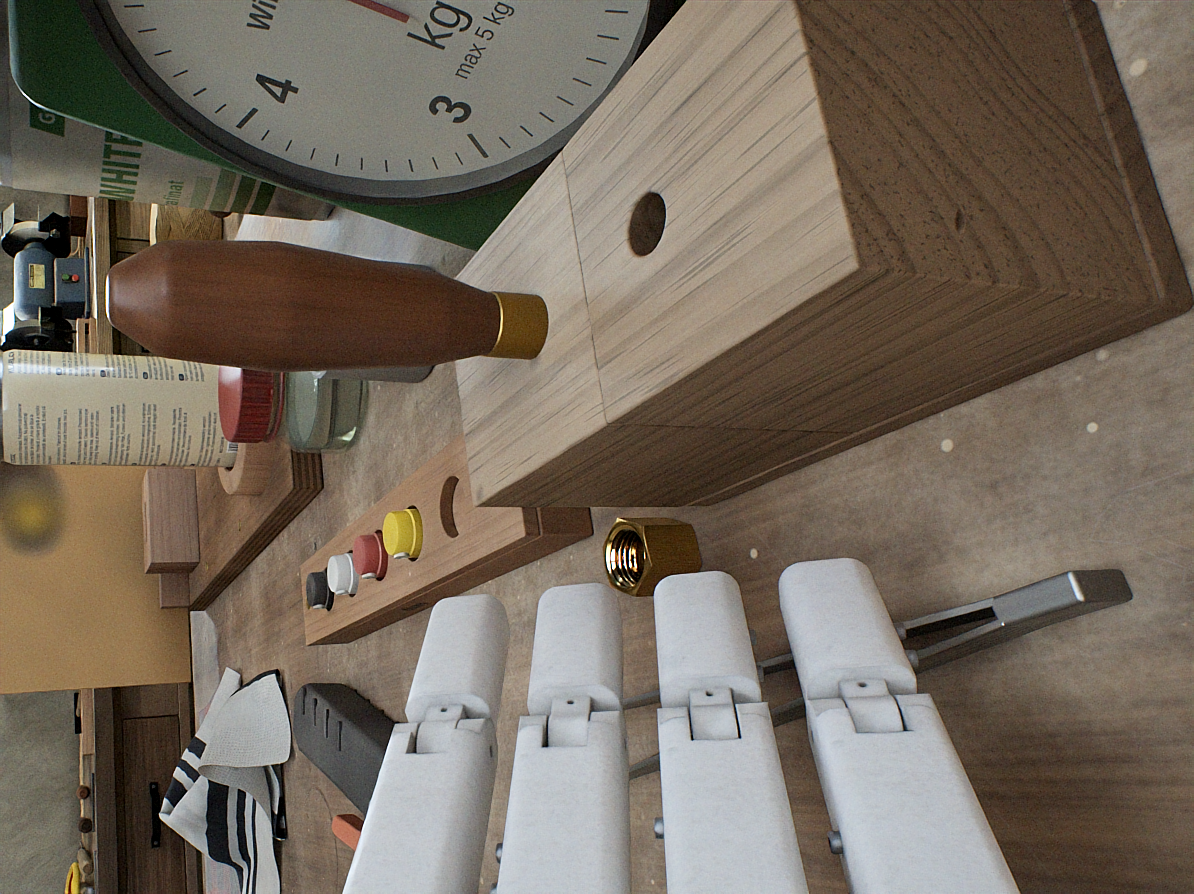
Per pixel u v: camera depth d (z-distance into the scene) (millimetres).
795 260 109
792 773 188
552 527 249
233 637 719
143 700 2064
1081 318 121
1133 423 129
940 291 109
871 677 128
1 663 746
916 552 161
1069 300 115
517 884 110
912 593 162
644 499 196
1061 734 139
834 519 177
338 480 467
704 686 135
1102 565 133
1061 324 122
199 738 680
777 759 118
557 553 272
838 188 103
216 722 589
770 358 124
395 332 149
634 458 165
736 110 117
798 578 148
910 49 114
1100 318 121
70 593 780
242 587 686
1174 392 124
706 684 134
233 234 852
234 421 416
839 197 103
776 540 191
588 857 110
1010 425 145
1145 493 128
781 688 191
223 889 763
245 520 590
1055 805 140
